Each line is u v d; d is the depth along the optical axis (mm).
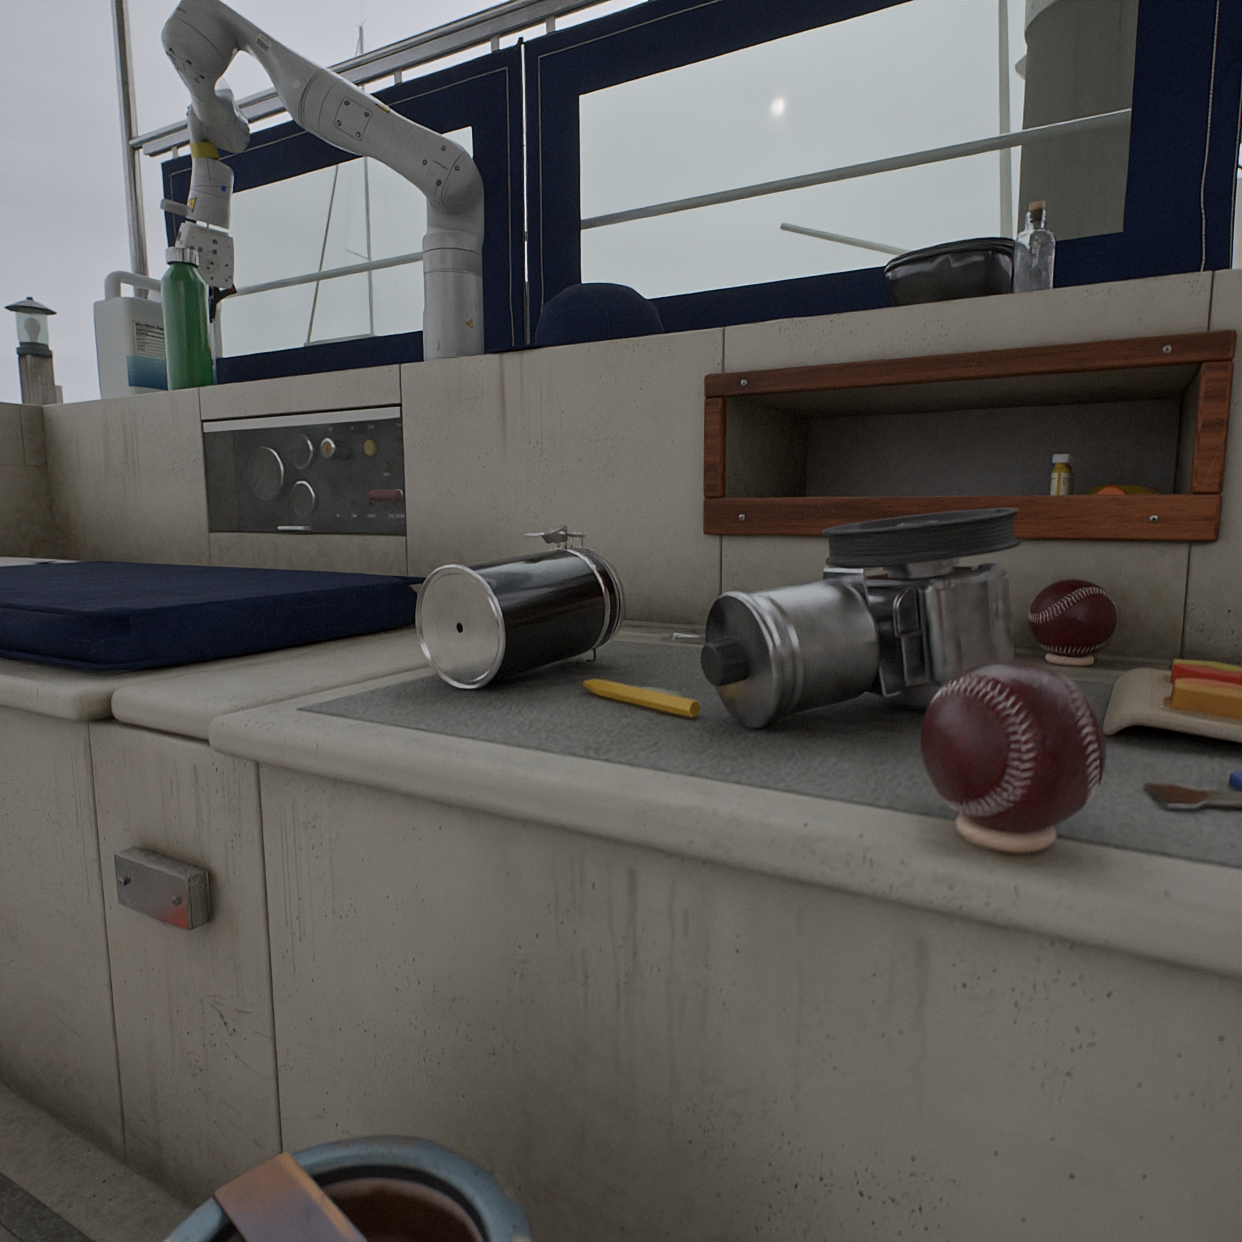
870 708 619
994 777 343
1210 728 502
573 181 1393
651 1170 482
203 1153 711
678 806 425
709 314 1304
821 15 1174
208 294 1691
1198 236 996
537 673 753
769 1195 445
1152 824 392
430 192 1277
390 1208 397
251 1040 659
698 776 466
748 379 947
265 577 1031
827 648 536
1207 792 424
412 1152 398
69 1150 801
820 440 1237
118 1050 761
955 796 361
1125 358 770
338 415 1285
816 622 538
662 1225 482
